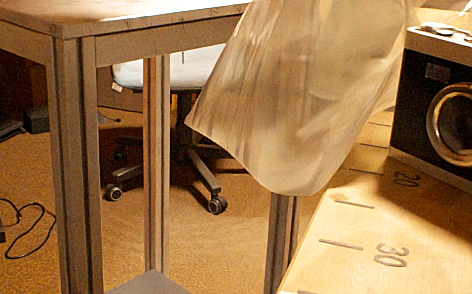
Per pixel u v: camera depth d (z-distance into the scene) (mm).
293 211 1112
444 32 390
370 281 291
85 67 696
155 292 1277
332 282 289
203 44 823
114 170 2402
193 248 1911
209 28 822
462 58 368
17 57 2896
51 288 1691
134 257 1850
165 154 1330
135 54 745
